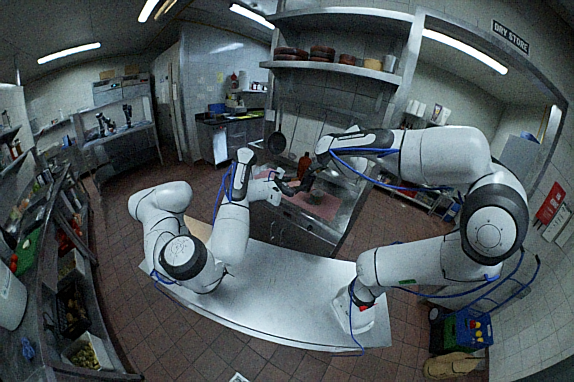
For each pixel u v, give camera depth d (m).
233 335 0.836
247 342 0.817
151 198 0.392
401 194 2.664
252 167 0.555
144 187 1.961
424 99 2.059
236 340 0.811
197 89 2.123
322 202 0.896
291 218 0.870
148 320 0.690
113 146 2.102
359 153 0.311
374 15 0.367
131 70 1.879
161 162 2.533
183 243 0.259
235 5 1.172
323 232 0.788
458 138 0.152
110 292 0.681
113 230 1.185
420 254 0.257
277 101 1.067
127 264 0.974
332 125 0.944
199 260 0.260
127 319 0.601
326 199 0.927
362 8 0.370
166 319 0.766
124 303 0.688
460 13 0.233
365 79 0.711
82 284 0.453
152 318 0.719
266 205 0.949
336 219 0.791
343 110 0.811
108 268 0.834
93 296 0.459
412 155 0.226
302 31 0.734
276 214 0.931
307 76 0.874
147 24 1.044
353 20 0.491
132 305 0.714
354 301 0.467
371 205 2.503
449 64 1.341
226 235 0.355
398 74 0.610
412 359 0.667
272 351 0.790
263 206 0.968
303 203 0.864
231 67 2.450
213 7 1.173
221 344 0.758
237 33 2.069
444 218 2.383
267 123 1.204
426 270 0.231
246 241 0.394
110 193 1.631
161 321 0.734
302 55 0.678
